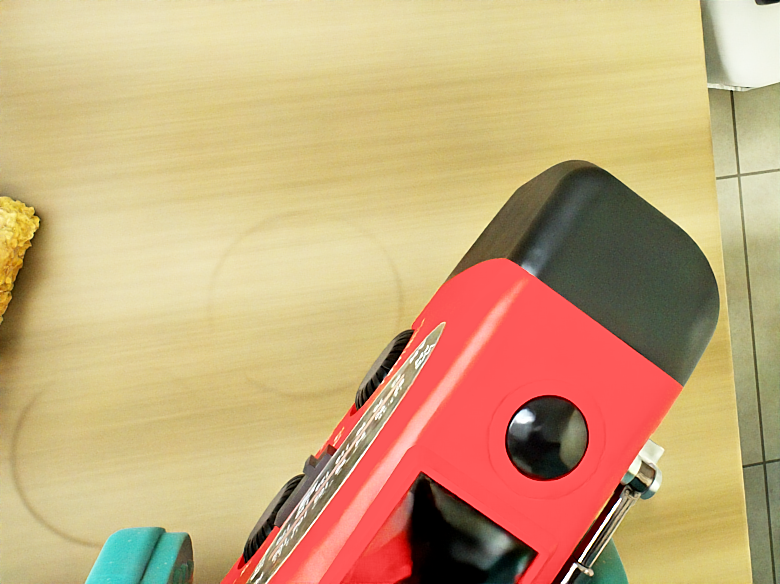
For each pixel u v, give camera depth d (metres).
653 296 0.124
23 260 0.226
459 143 0.241
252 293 0.236
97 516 0.234
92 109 0.226
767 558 1.085
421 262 0.242
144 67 0.227
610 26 0.245
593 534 0.123
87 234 0.228
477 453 0.118
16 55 0.222
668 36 0.248
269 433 0.240
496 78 0.242
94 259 0.229
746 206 1.043
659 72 0.249
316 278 0.238
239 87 0.231
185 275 0.233
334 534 0.115
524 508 0.118
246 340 0.237
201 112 0.230
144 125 0.228
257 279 0.236
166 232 0.231
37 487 0.231
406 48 0.237
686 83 0.250
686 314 0.125
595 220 0.124
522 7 0.241
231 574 0.152
